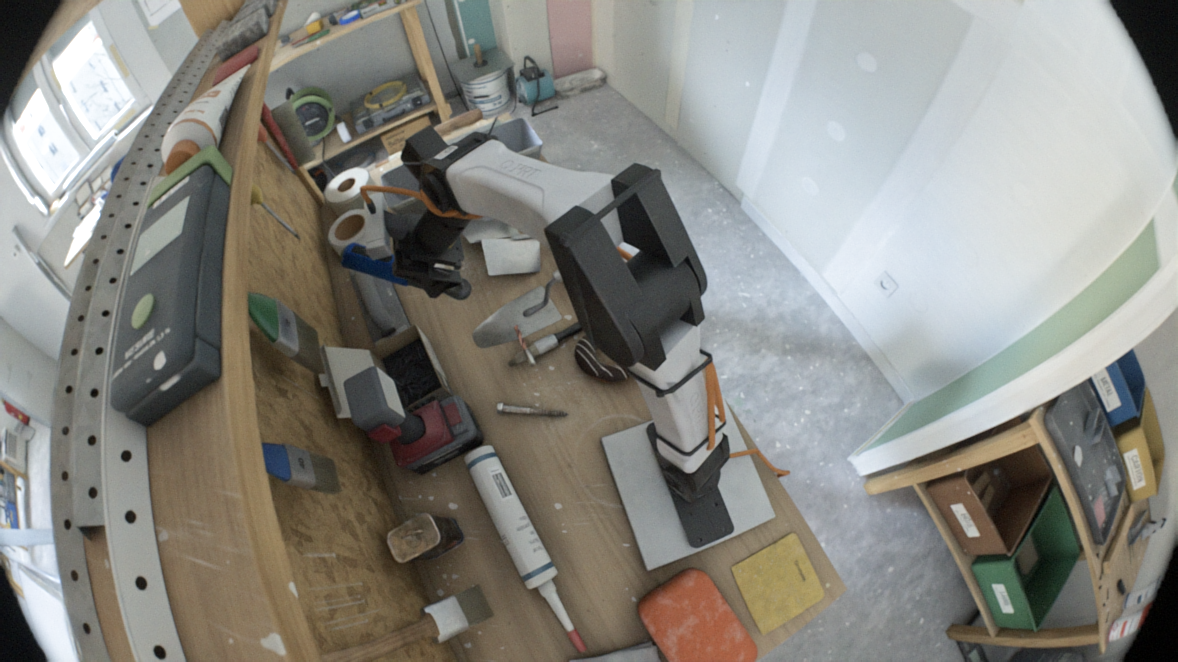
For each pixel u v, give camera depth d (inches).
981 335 38.18
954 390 39.53
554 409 26.30
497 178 12.82
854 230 51.98
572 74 91.53
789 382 58.12
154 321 4.80
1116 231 16.67
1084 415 20.79
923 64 30.03
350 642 12.48
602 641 19.98
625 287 10.81
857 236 51.95
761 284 65.94
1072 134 17.87
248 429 5.58
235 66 11.80
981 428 28.96
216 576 4.07
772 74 50.58
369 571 17.09
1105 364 14.86
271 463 11.65
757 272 67.04
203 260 5.92
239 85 11.11
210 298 5.82
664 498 22.91
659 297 11.56
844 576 45.16
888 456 43.68
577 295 11.53
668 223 11.18
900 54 31.85
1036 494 30.82
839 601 43.71
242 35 12.98
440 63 86.01
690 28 59.30
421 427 21.88
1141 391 16.04
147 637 3.06
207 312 5.61
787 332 61.80
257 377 15.81
